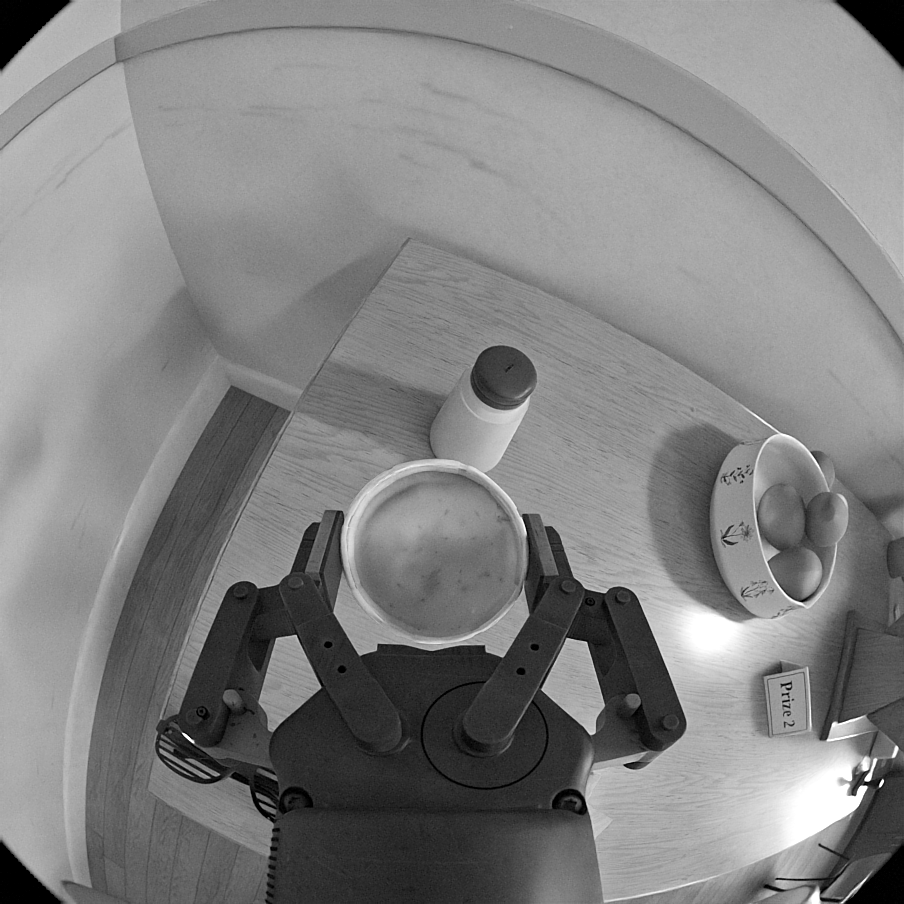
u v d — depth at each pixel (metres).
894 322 0.219
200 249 0.569
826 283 0.262
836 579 0.381
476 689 0.098
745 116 0.170
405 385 0.347
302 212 0.452
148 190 0.440
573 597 0.126
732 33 0.114
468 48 0.219
